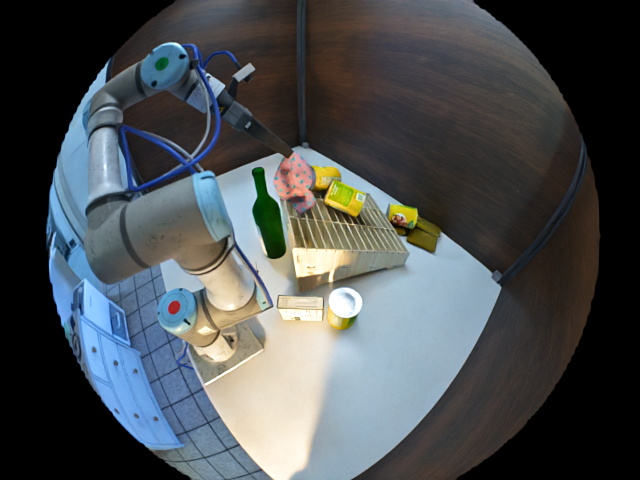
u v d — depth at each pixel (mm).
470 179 558
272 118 972
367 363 445
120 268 141
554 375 83
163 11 208
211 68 613
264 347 465
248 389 389
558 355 108
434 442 213
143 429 393
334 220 591
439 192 679
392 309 543
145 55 367
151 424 506
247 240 696
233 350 430
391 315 531
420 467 160
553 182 321
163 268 596
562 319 152
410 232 730
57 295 394
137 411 488
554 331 159
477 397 240
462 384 335
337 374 427
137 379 725
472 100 422
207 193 168
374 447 299
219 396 366
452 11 257
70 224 994
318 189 595
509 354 257
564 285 196
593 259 103
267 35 643
